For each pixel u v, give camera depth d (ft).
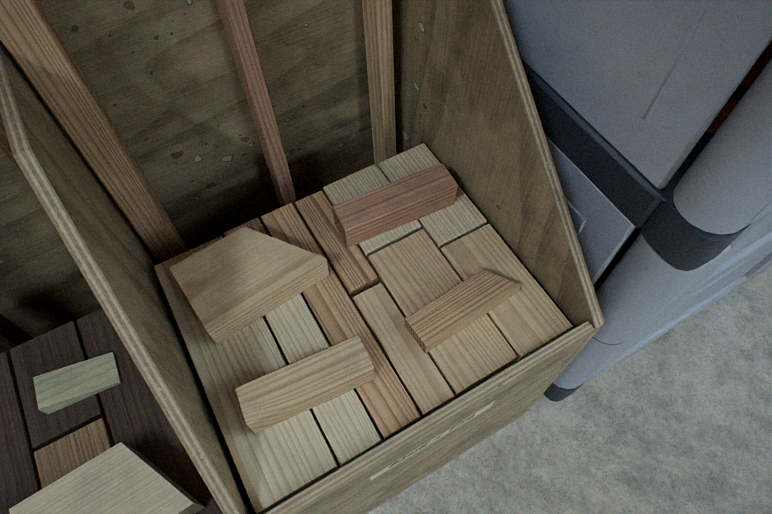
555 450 2.836
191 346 1.877
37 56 1.486
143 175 2.065
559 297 1.954
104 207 1.787
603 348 2.309
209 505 1.727
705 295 2.838
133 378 1.939
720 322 3.193
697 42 1.291
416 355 1.854
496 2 1.567
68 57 1.535
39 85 1.543
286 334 1.897
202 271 1.884
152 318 1.663
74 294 2.485
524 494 2.730
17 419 1.869
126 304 1.412
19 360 1.977
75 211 1.363
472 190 2.191
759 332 3.159
